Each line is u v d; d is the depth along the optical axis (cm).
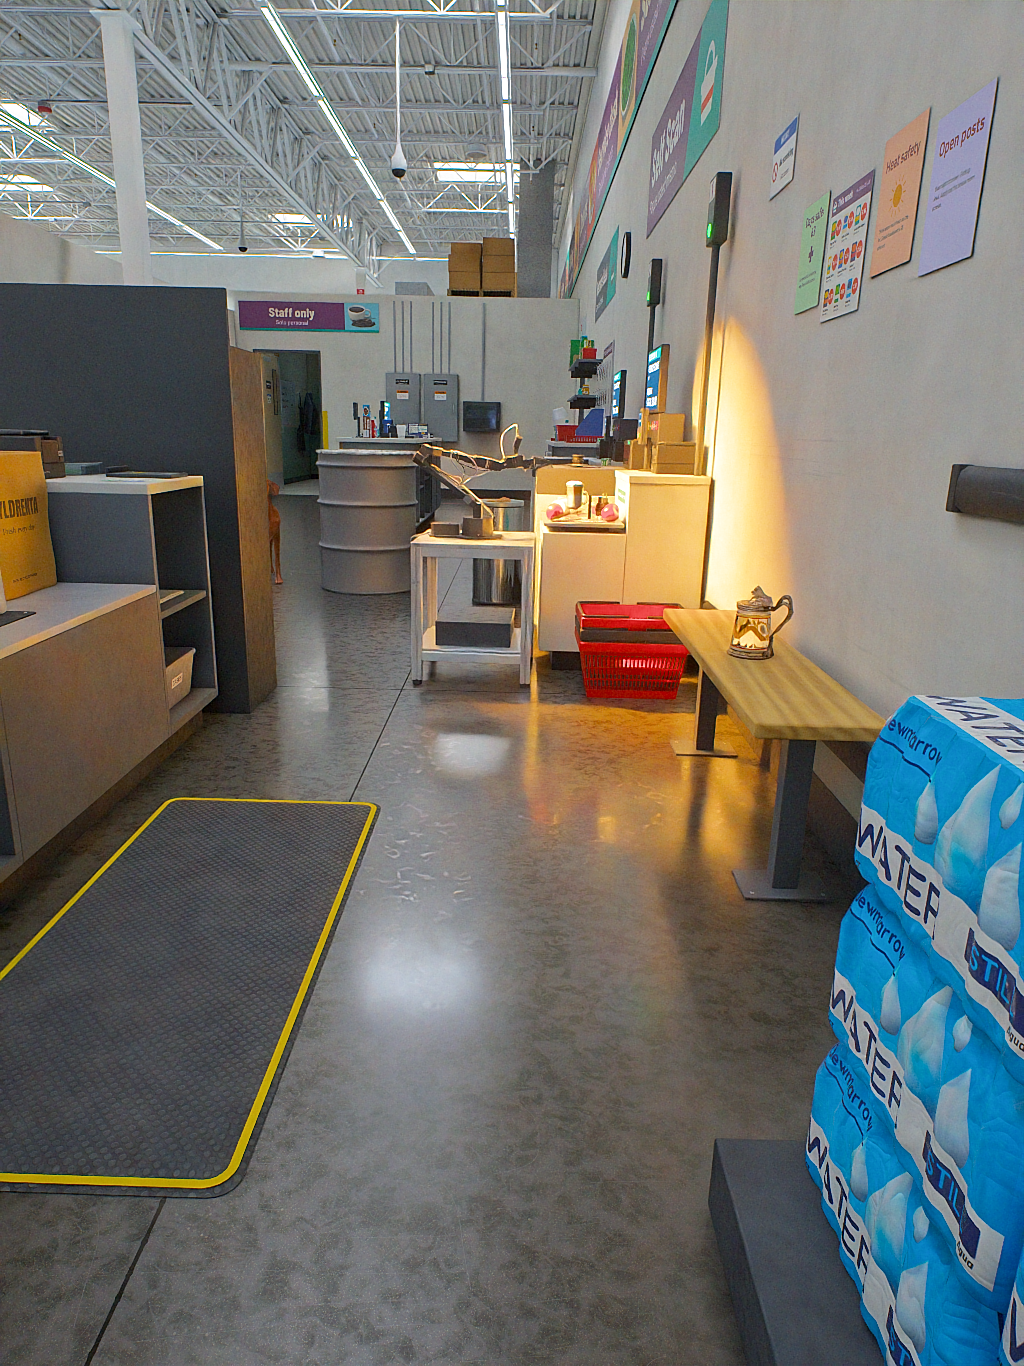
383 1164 123.3
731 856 216.3
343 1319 101.7
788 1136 129.9
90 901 187.2
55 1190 117.6
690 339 419.3
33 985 158.9
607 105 888.0
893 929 90.6
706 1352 99.0
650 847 220.1
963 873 74.9
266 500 328.3
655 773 268.4
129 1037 146.0
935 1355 75.1
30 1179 118.7
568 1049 147.2
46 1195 117.1
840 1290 94.8
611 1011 157.1
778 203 278.2
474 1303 103.9
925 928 81.9
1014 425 141.6
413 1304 103.7
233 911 184.6
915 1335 80.1
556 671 380.9
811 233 243.6
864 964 93.9
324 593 548.4
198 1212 115.1
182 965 165.8
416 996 160.1
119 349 282.1
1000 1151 67.7
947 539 162.8
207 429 288.4
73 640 202.7
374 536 539.3
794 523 253.5
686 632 256.3
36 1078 136.4
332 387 1303.7
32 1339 98.7
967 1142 72.6
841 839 210.5
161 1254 109.2
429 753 280.7
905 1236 83.6
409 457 543.6
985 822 72.8
